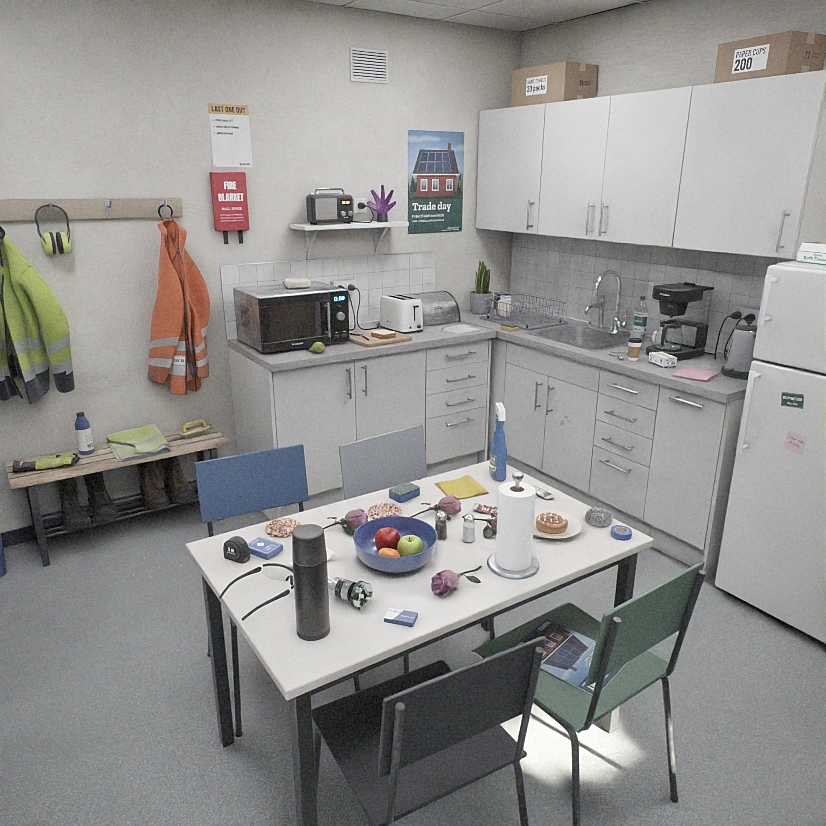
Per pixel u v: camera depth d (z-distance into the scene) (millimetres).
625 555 2044
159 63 3286
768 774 2187
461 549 2043
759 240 2970
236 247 3721
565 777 2168
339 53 3741
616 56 3793
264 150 3662
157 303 3466
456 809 2058
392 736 1401
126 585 3166
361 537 2022
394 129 4039
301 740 1584
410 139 4110
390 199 4015
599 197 3639
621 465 3493
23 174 3113
